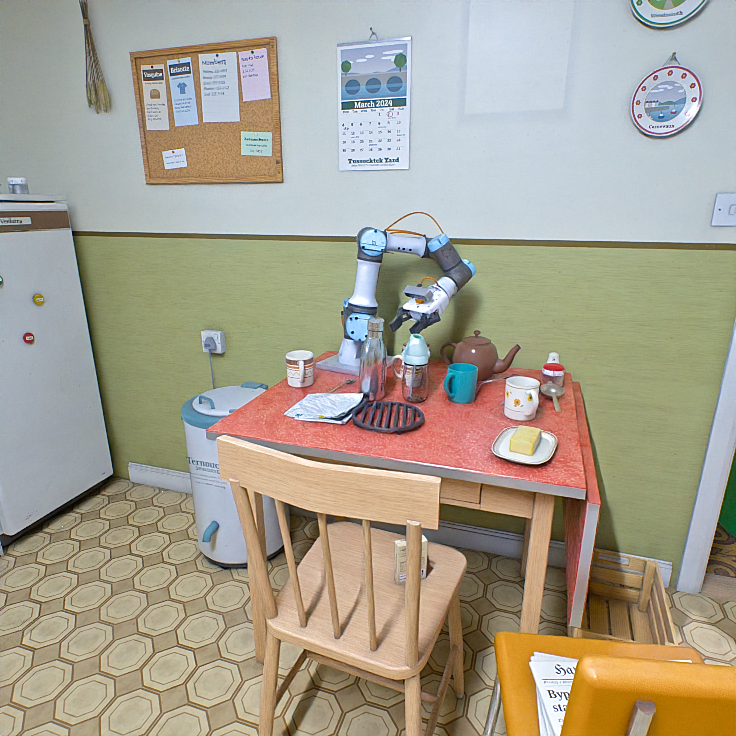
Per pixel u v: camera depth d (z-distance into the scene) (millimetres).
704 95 1361
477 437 1186
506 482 1019
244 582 1802
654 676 496
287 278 1902
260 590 1009
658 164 1437
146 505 2266
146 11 1773
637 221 1494
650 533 1752
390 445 1146
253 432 1211
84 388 2142
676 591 1761
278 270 1904
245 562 1838
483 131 1552
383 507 790
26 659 1496
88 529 2098
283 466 830
